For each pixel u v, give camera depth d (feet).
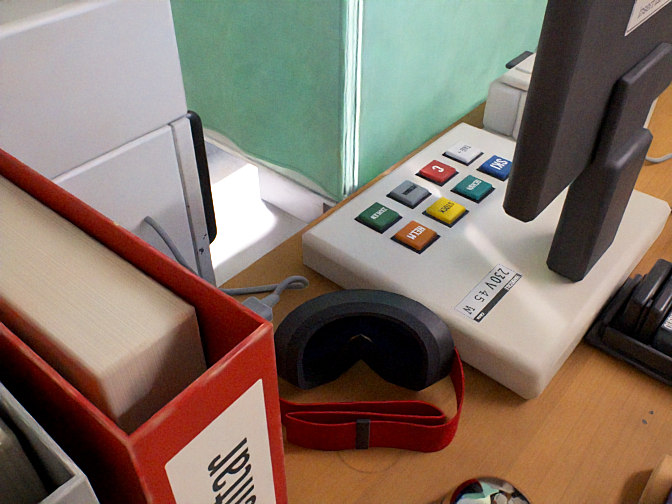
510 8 4.186
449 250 2.266
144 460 0.742
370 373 2.069
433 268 2.194
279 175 4.072
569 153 1.645
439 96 3.833
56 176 1.798
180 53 3.982
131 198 2.024
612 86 1.681
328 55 3.124
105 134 1.846
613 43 1.524
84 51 1.683
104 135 1.844
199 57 3.910
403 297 1.909
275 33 3.351
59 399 0.815
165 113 1.981
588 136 1.714
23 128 1.646
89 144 1.819
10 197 1.127
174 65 1.927
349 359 2.037
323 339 2.054
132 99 1.864
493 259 2.230
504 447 1.867
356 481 1.783
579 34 1.333
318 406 1.833
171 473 0.801
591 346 2.160
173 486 0.818
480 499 1.578
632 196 2.517
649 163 3.015
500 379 1.983
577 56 1.367
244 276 2.413
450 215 2.377
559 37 1.349
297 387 2.026
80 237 1.045
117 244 1.028
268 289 2.337
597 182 1.884
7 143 1.631
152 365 0.903
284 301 2.314
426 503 1.736
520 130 1.543
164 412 0.740
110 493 0.931
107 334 0.886
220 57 3.746
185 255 2.338
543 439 1.887
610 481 1.787
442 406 1.974
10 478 0.787
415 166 2.672
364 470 1.809
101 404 0.881
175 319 0.910
